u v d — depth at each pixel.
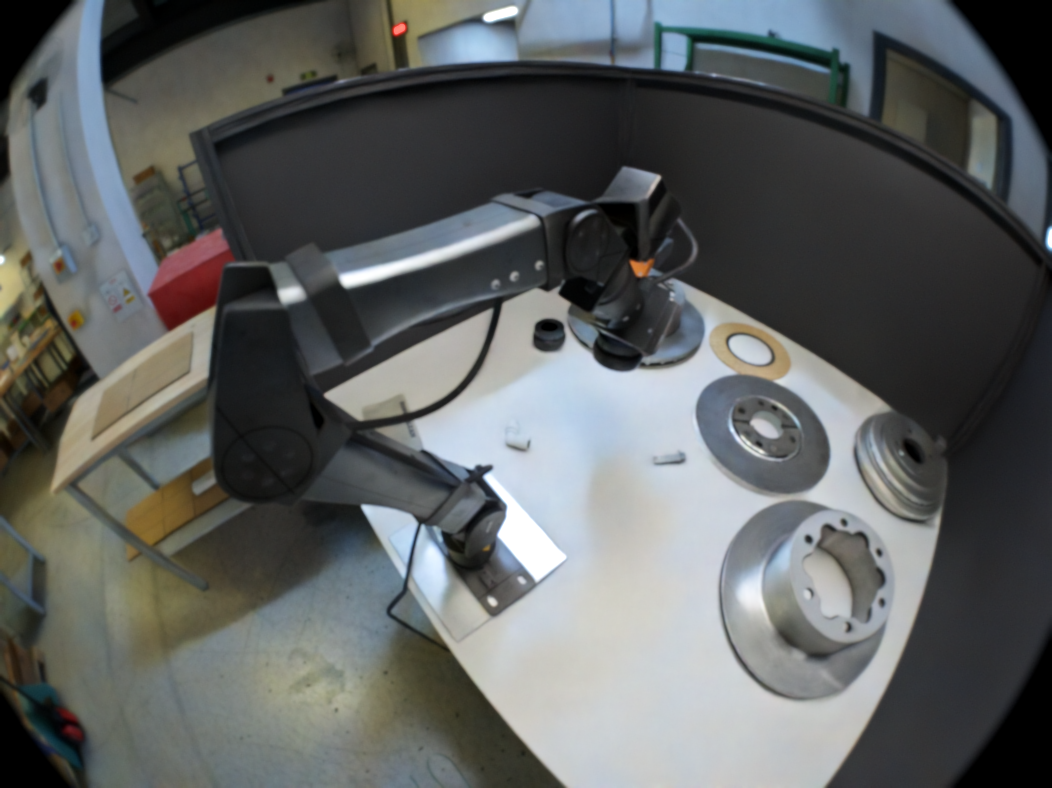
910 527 0.417
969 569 0.232
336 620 1.158
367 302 0.183
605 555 0.487
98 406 0.791
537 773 0.790
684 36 1.684
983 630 0.124
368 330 0.193
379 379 0.771
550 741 0.324
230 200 0.421
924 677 0.188
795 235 0.651
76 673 0.658
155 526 1.071
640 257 0.302
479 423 0.670
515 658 0.399
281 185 0.481
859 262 0.554
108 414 0.757
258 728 0.827
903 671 0.244
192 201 5.132
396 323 0.202
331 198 0.547
